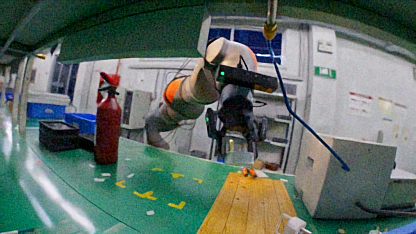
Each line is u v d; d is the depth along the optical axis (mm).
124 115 2977
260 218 384
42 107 1060
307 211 417
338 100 2457
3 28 272
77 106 3936
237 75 304
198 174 681
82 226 227
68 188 332
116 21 307
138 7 294
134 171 581
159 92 3432
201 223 345
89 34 337
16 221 136
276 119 2374
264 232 321
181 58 3358
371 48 2208
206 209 413
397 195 298
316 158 465
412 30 135
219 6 255
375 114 2200
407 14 117
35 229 152
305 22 2369
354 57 2346
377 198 308
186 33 255
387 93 2104
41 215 194
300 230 260
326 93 2301
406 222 213
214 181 627
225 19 3085
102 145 561
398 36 151
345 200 346
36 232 148
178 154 951
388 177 302
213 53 412
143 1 291
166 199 432
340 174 358
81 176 420
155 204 393
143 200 399
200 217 371
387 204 310
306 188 486
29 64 546
